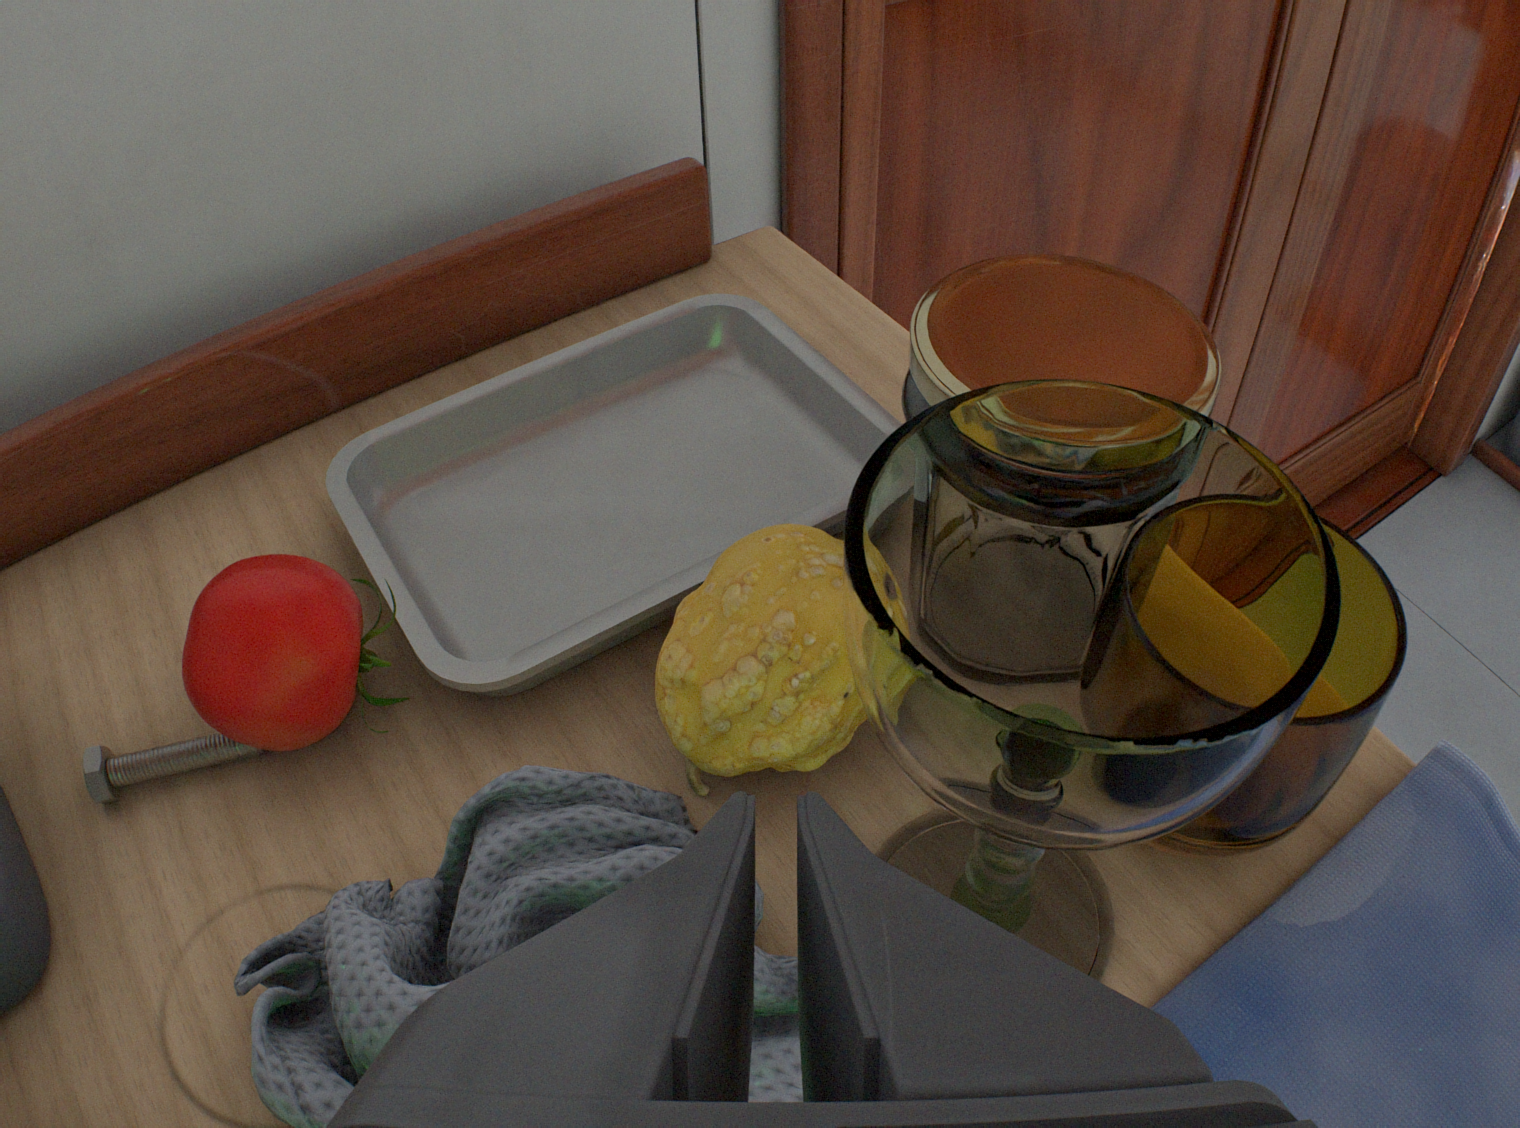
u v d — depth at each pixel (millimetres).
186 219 424
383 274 441
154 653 380
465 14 438
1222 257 1071
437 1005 78
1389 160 1153
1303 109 973
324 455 446
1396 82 1059
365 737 357
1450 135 1207
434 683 371
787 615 308
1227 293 1103
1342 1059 274
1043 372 293
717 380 466
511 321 484
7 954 277
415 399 467
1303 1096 269
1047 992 81
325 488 433
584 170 522
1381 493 1700
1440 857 306
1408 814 316
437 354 473
